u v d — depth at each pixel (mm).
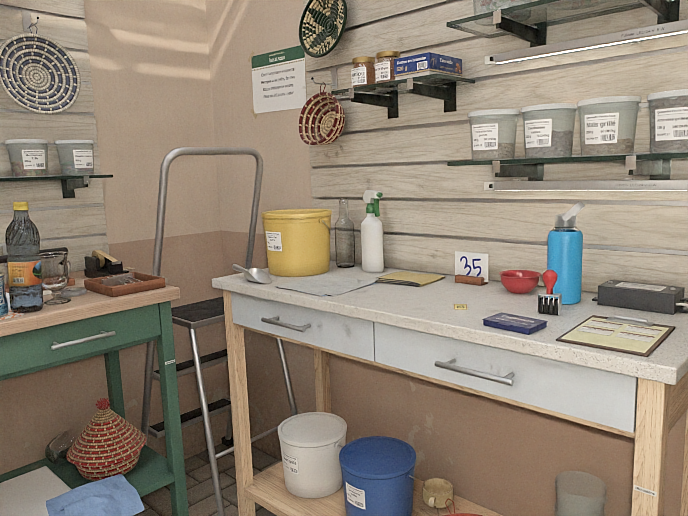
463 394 1666
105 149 2032
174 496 1824
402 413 1842
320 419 1835
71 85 1854
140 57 2100
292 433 1745
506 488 1607
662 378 862
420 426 1797
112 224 2074
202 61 2291
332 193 1899
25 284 1451
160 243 1852
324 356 2001
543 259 1418
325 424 1798
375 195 1650
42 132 1857
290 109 2014
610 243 1301
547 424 1493
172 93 2205
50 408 1966
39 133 1851
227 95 2259
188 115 2264
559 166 1358
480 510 1627
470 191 1535
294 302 1443
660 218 1222
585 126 1146
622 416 936
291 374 2222
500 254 1498
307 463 1687
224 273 2445
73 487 1750
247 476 1788
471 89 1491
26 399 1907
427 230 1651
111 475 1774
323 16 1797
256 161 2030
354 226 1850
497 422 1598
